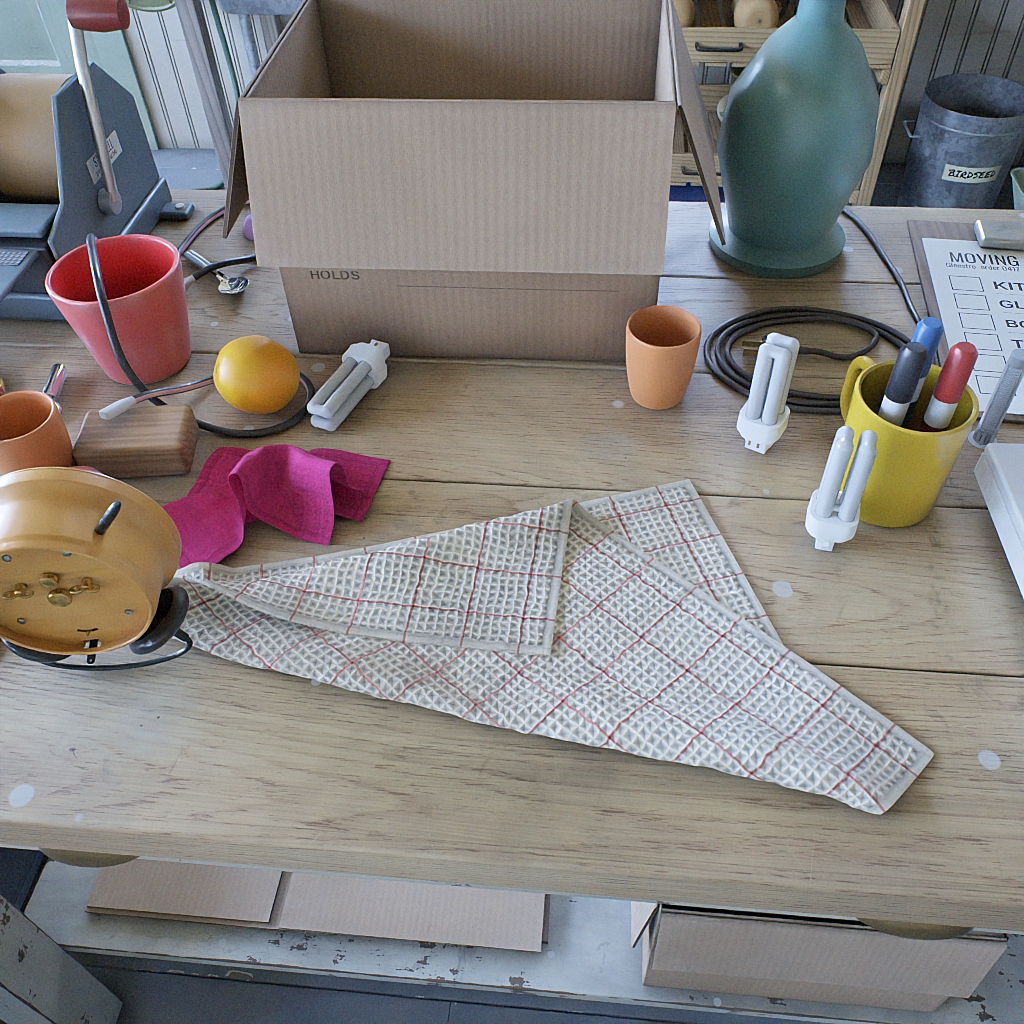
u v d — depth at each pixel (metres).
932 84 2.433
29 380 0.830
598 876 0.523
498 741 0.574
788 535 0.683
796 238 0.889
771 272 0.904
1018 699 0.585
